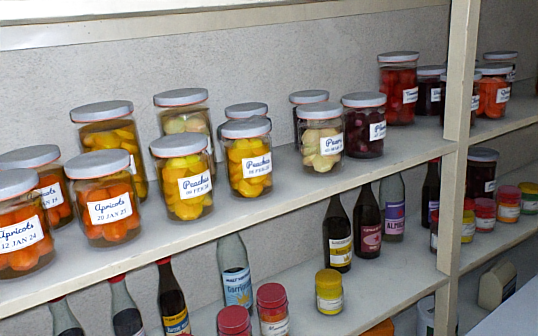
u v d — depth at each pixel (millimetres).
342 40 1100
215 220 701
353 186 828
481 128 1056
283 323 901
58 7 491
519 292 981
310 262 1207
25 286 569
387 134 1077
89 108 733
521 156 1734
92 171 591
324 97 952
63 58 768
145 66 849
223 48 928
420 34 1249
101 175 597
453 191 1021
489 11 1392
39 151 699
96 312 923
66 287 576
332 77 1113
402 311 1556
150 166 906
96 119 696
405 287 1068
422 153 922
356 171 855
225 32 922
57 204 702
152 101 873
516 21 1483
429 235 1292
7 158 675
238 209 734
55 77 769
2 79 728
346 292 1068
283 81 1034
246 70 972
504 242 1225
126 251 631
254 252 1118
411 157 904
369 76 1182
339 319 979
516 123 1087
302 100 944
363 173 841
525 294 974
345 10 1054
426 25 1253
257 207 735
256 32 962
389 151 953
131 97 849
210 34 905
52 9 488
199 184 681
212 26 880
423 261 1167
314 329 955
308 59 1057
